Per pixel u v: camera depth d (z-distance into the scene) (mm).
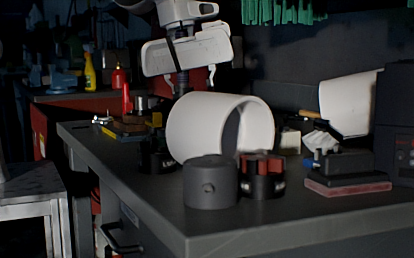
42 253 2908
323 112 1005
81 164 1486
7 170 1353
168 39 1117
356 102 975
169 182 803
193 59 1132
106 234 861
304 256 713
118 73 2633
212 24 1138
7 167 1494
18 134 4620
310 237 623
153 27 2423
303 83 1473
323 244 720
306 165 872
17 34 6770
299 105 1441
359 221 644
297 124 1320
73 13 4761
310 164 860
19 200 1194
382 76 728
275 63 1602
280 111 1536
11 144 4626
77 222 1514
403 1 1099
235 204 678
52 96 2414
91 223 1529
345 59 1294
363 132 997
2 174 1322
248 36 1743
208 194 650
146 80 2783
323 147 902
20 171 1439
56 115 2365
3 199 1183
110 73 2756
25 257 2860
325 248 722
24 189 1252
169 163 858
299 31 1466
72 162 1477
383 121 738
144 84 2825
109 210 1007
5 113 4558
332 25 1328
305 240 622
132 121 1240
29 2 6751
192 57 1132
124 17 2966
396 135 727
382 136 742
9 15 6692
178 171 871
